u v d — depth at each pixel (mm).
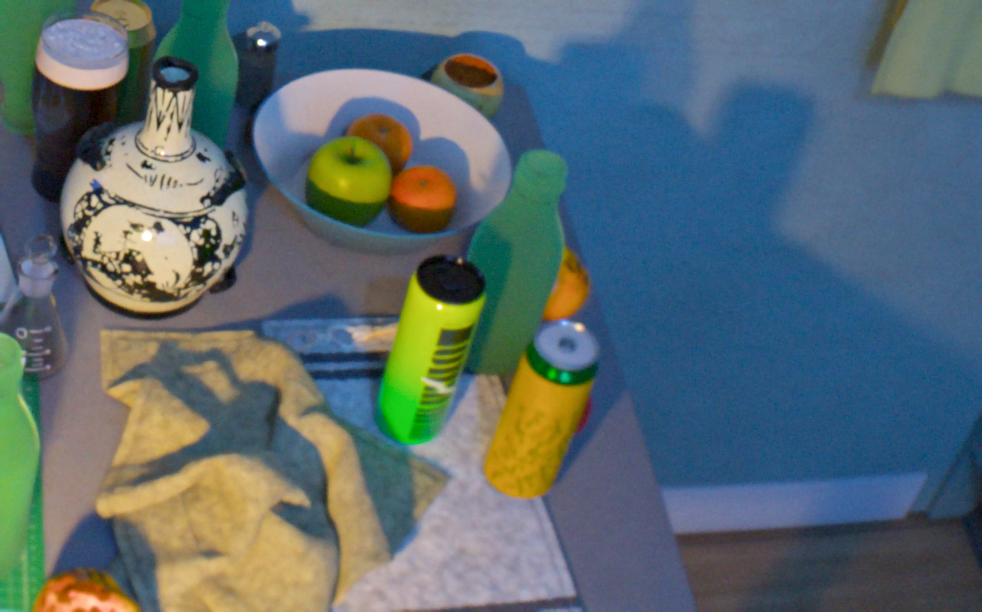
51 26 1589
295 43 1850
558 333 1343
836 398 2227
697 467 2278
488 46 1868
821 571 2293
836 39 1894
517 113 1818
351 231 1561
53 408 1432
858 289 2115
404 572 1326
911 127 1973
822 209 2033
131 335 1503
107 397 1449
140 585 1266
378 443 1426
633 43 1878
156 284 1469
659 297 2091
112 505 1331
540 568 1339
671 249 2049
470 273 1381
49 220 1613
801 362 2180
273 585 1280
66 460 1389
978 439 2276
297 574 1274
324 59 1864
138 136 1481
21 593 1275
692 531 2338
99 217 1462
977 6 1791
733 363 2169
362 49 1860
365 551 1292
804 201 2024
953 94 1951
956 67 1837
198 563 1275
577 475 1427
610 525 1385
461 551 1347
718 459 2273
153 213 1451
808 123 1957
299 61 1863
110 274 1474
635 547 1367
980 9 1796
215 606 1272
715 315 2117
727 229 2038
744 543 2330
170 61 1453
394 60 1870
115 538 1331
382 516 1365
